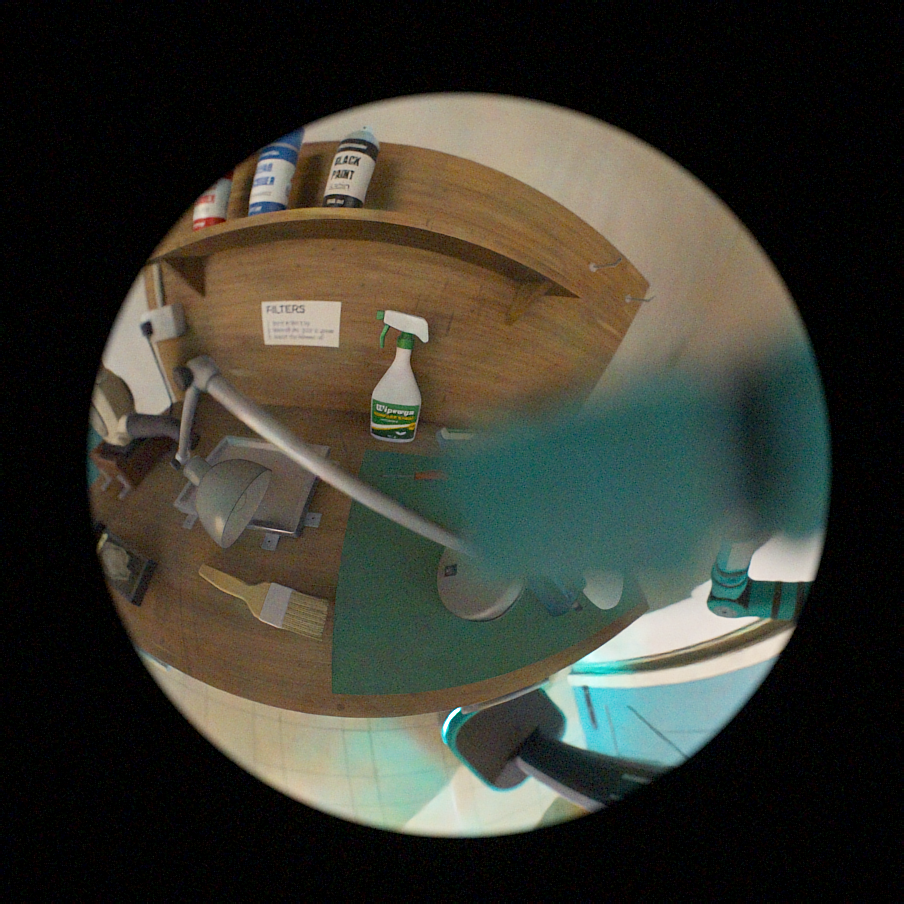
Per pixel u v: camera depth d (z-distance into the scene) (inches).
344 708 4.36
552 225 9.21
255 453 11.91
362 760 9.86
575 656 8.37
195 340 8.58
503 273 12.02
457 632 8.57
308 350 14.30
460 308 14.54
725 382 12.94
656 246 8.81
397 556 10.84
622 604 11.48
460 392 20.57
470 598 7.75
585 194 6.70
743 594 4.58
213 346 10.06
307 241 7.72
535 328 16.37
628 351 18.94
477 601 7.43
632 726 10.23
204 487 4.65
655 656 15.45
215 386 2.61
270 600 6.15
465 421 23.32
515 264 9.05
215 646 3.37
